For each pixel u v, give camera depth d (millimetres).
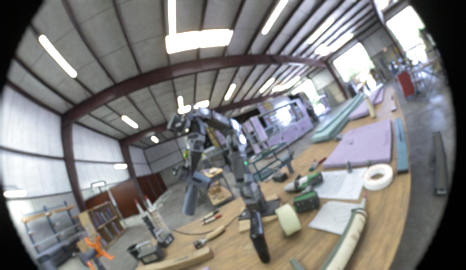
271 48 6861
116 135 9843
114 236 2688
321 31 5469
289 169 845
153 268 324
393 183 186
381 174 266
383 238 97
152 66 5104
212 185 4611
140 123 10170
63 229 1499
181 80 7237
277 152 5983
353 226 177
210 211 2990
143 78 5048
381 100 809
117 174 8423
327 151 820
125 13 2053
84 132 5621
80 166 4406
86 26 1458
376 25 3149
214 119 558
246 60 6694
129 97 6331
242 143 624
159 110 9738
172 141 19435
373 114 677
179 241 581
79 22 1131
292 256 253
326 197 412
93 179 5213
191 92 9217
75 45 1663
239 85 11025
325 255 191
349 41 6497
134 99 6765
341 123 1089
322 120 7473
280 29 5160
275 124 10803
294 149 4852
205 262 365
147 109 8619
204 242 511
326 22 4543
